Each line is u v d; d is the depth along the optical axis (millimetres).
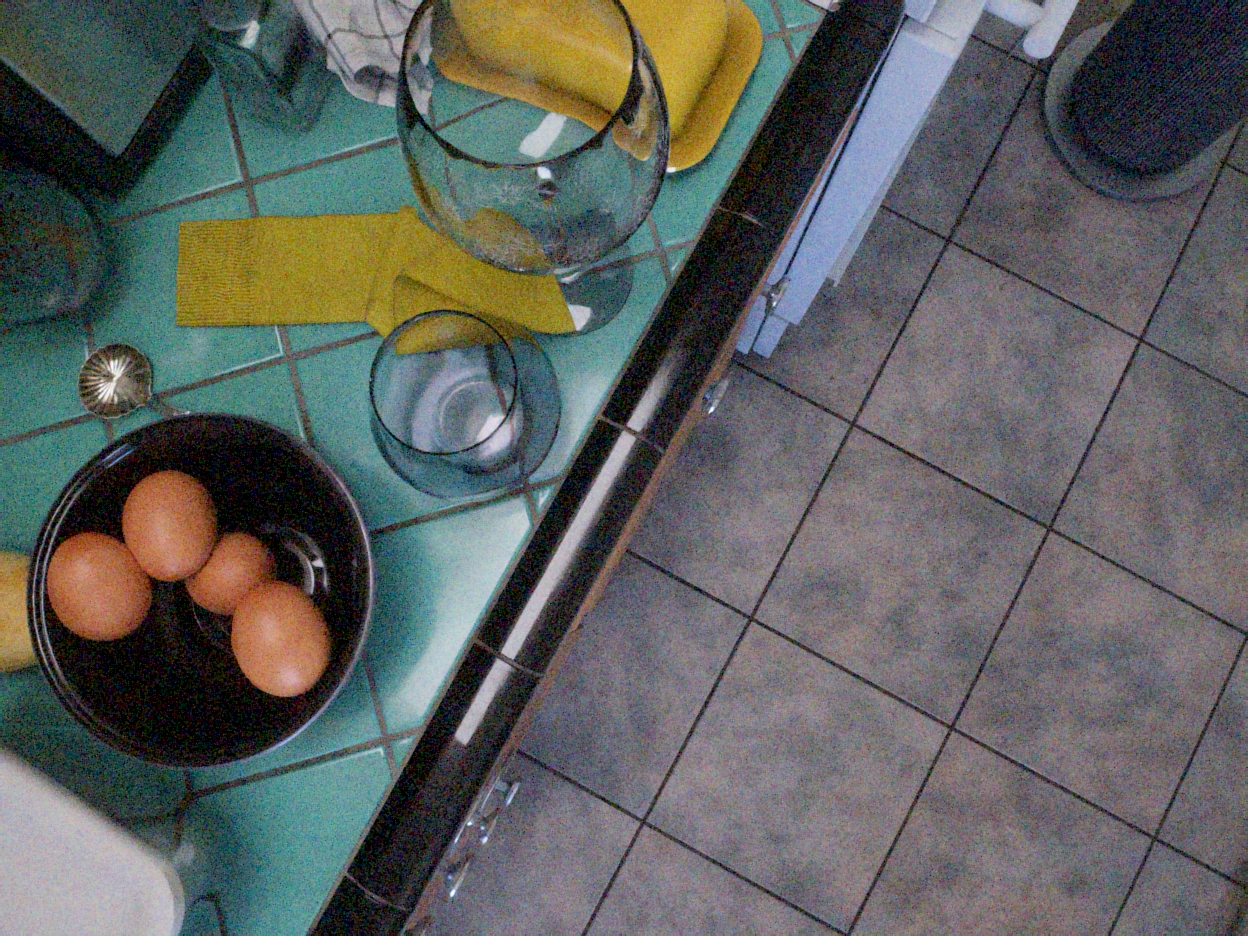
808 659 1398
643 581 1415
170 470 455
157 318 528
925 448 1437
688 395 517
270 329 526
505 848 1368
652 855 1365
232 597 459
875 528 1422
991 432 1439
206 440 451
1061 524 1420
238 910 486
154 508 434
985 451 1435
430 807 486
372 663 502
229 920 486
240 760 421
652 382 514
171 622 492
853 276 1473
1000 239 1478
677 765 1380
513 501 512
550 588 500
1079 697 1387
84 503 444
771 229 528
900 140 714
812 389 1451
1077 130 1478
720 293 520
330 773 495
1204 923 1343
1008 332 1459
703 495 1431
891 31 545
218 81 546
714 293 520
